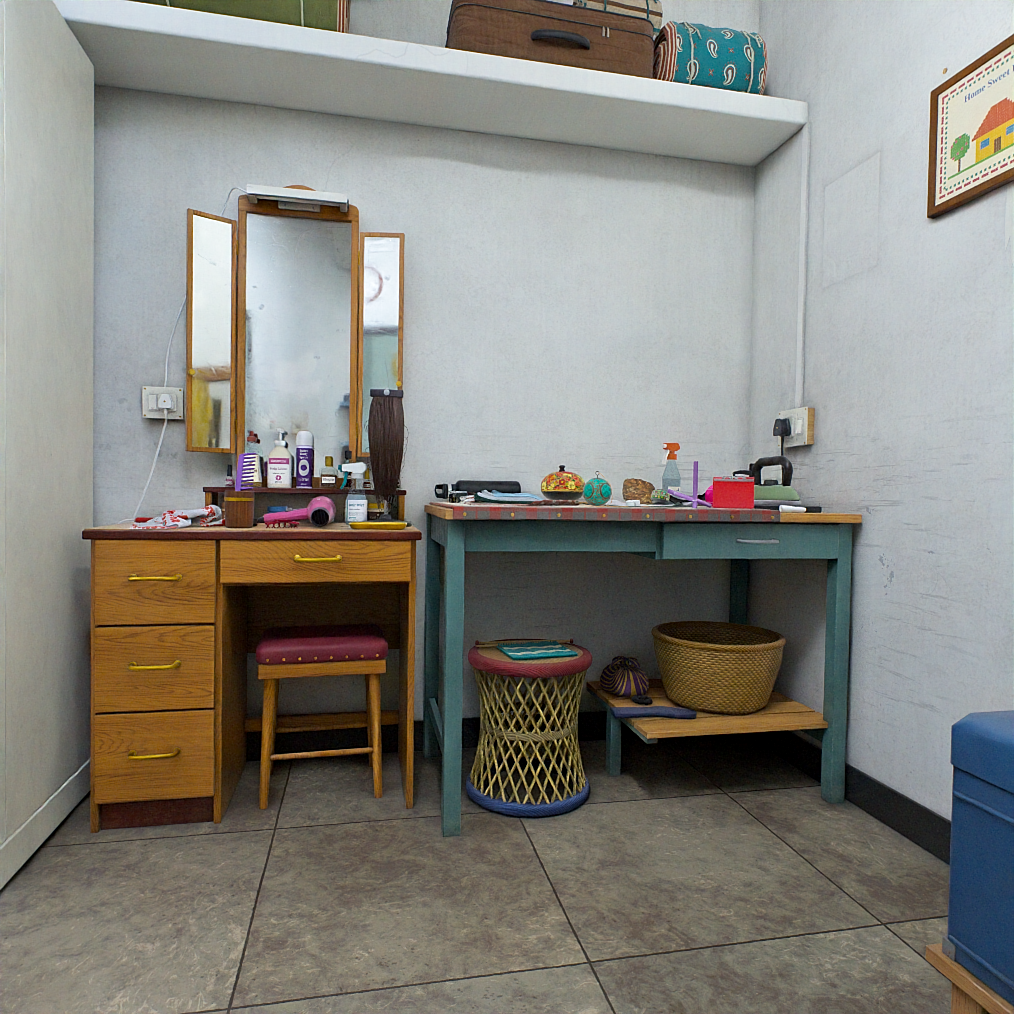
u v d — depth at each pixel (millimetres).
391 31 2178
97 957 1239
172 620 1690
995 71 1498
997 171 1492
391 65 1894
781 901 1447
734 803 1906
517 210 2277
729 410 2453
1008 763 884
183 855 1588
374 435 1920
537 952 1273
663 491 2118
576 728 1916
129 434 2056
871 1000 1165
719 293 2432
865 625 1888
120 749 1674
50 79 1608
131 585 1668
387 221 2192
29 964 1218
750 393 2459
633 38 2066
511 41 1985
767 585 2343
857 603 1919
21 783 1508
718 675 1935
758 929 1352
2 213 1401
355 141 2165
